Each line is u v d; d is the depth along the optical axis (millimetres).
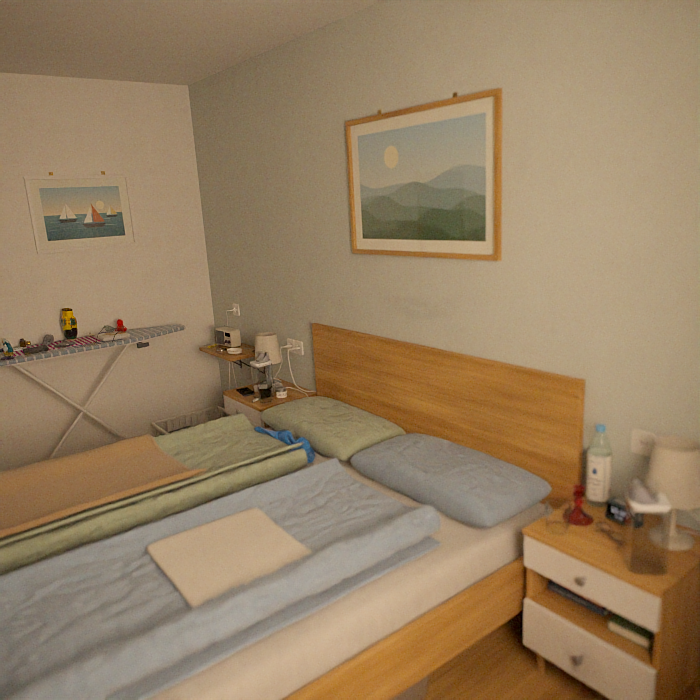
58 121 3784
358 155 2944
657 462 1852
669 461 1820
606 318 2100
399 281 2895
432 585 1950
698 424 1923
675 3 1754
